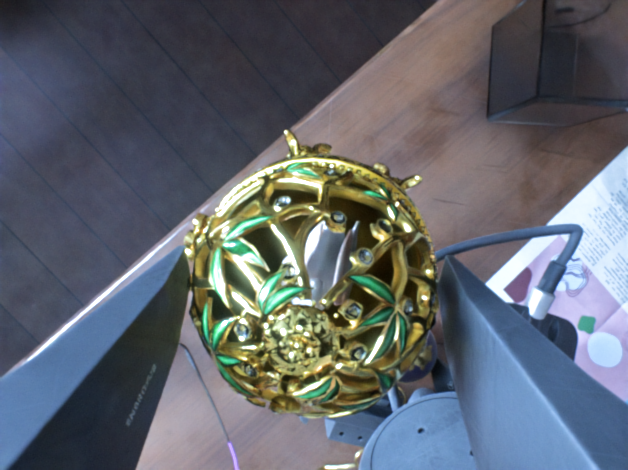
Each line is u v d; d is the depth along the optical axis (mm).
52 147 988
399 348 82
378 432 181
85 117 990
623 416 62
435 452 160
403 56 370
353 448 391
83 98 987
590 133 390
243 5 1005
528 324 79
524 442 70
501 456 77
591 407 63
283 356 77
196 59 1004
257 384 82
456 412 172
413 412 182
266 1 1009
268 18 1012
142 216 1017
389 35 1041
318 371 78
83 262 1012
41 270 1004
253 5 1007
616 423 61
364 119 371
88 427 66
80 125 990
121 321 75
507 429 74
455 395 179
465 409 90
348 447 390
